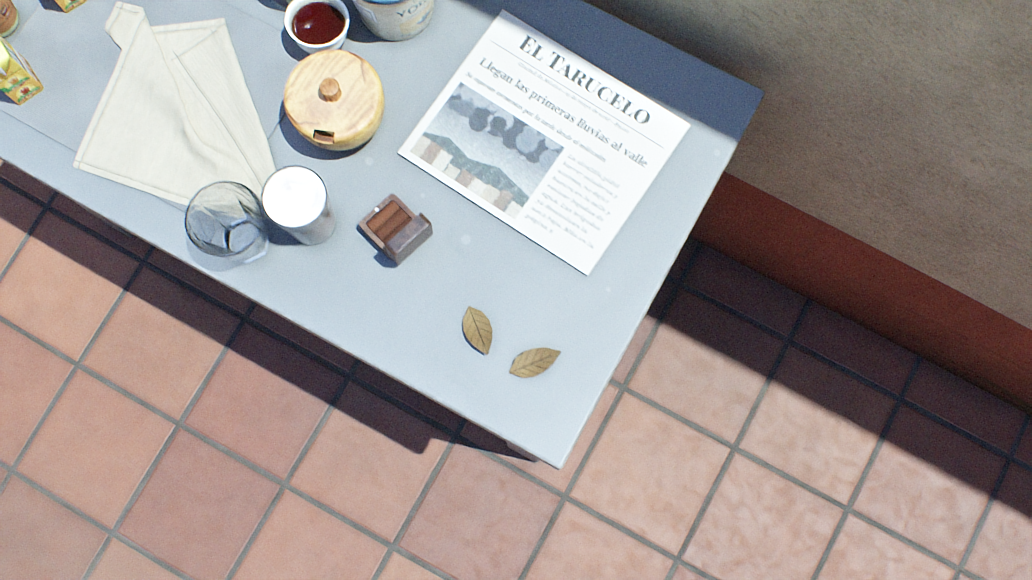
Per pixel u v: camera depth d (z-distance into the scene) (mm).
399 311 1224
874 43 1140
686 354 2018
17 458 1982
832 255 1771
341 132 1185
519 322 1220
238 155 1259
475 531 1948
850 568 1929
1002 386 1923
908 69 1152
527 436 1191
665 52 1293
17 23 1304
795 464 1971
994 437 1979
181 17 1304
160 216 1251
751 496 1959
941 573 1925
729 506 1955
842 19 1131
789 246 1836
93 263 2065
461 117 1268
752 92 1280
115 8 1306
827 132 1383
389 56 1294
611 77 1278
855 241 1666
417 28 1279
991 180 1274
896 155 1343
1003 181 1261
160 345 2028
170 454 1982
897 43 1118
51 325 2038
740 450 1977
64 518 1957
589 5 1307
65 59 1293
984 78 1090
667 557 1936
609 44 1295
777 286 2046
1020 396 1921
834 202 1572
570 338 1216
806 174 1534
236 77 1275
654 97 1280
